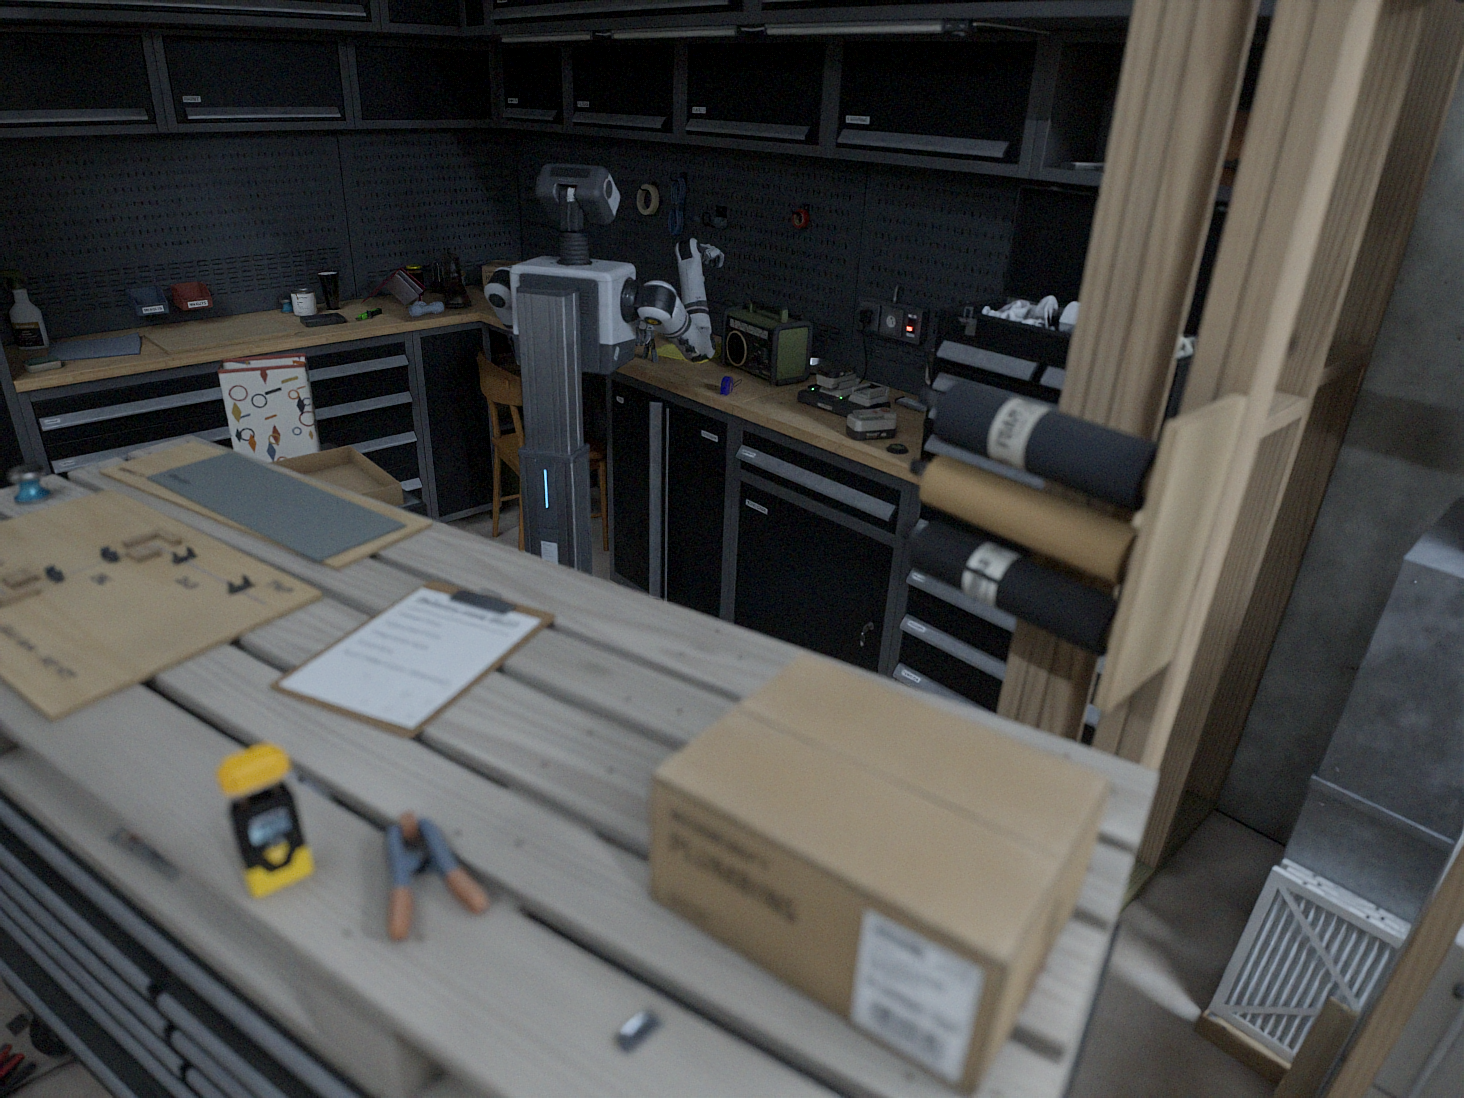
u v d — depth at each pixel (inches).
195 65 122.10
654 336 124.72
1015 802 30.87
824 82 103.50
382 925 32.90
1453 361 76.37
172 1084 49.99
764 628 118.49
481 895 33.28
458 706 44.76
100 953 46.92
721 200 131.43
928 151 96.37
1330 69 36.60
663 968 31.76
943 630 96.49
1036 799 31.04
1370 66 62.14
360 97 138.02
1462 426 77.15
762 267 129.18
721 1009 30.60
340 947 31.96
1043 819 30.18
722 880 31.35
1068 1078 35.36
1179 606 46.62
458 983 30.88
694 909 32.91
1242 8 39.71
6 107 110.07
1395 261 76.31
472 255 167.41
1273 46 37.86
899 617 100.53
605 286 92.03
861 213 114.16
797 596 112.07
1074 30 82.68
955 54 90.99
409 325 142.30
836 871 27.88
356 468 98.44
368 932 32.60
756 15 91.97
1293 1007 74.08
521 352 93.06
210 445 74.94
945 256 107.11
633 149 142.36
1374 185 64.34
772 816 29.91
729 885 31.21
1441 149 72.88
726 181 129.66
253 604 51.70
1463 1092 48.20
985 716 45.45
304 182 143.83
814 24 87.54
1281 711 95.61
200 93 123.69
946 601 95.12
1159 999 81.24
